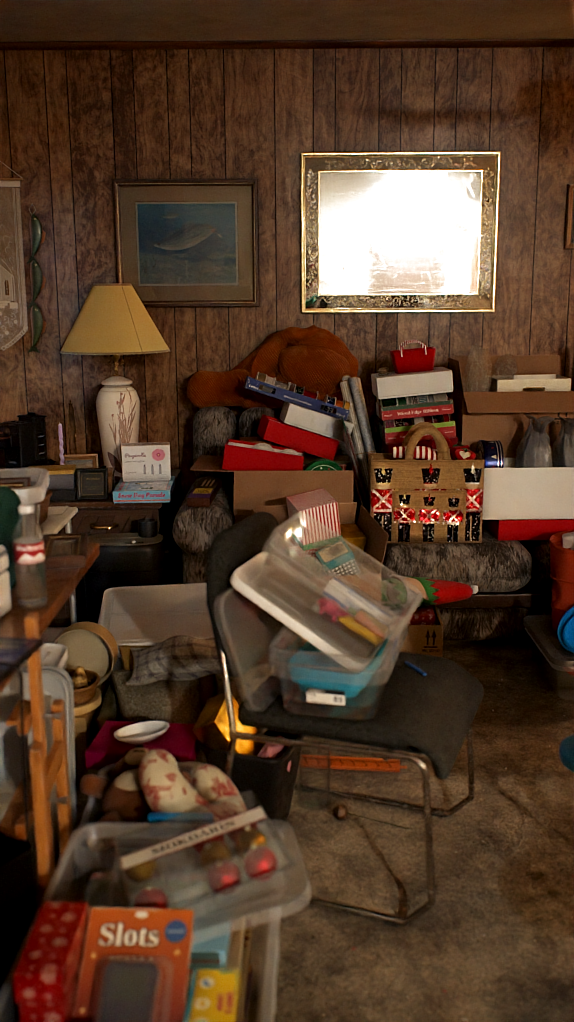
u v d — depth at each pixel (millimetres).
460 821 2533
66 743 1980
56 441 4549
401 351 3954
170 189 4291
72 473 3868
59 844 2136
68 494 3859
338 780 2749
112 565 3579
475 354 4472
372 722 2073
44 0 3567
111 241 4352
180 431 4542
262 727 2173
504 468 3695
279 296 4409
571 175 4302
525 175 4301
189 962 1664
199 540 3620
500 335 4454
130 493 3797
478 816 2557
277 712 2137
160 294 4391
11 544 2111
